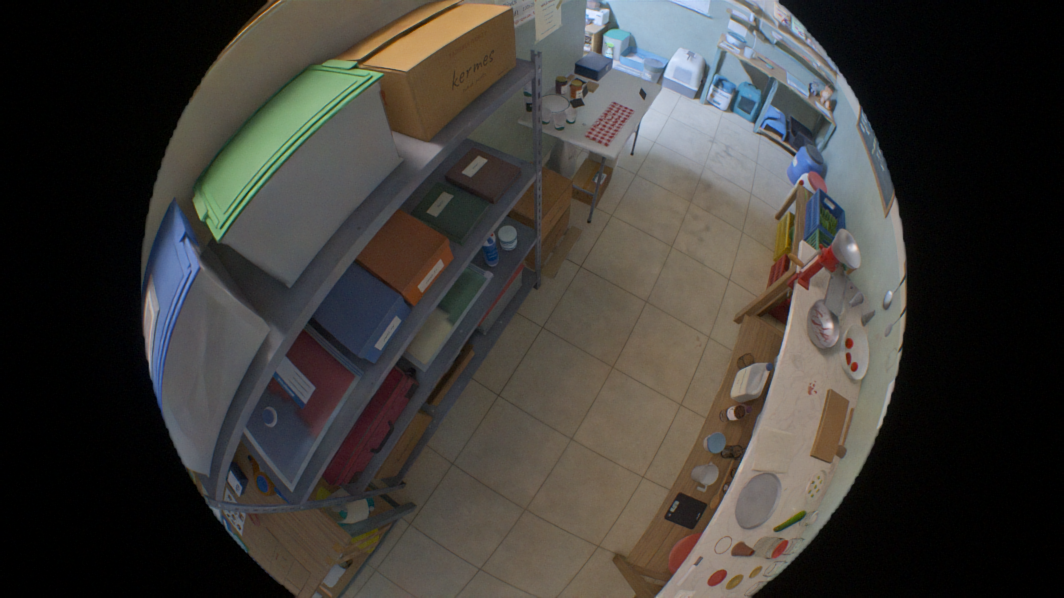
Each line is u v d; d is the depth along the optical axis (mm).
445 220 1150
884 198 1016
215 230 389
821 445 892
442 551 1566
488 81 799
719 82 2749
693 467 1578
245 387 512
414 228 1039
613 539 1571
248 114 614
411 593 1414
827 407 956
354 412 926
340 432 900
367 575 1449
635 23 3052
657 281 2214
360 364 988
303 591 694
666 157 2679
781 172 2642
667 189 2532
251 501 893
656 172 2606
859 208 1480
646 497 1665
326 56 732
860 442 728
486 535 1614
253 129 490
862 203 1430
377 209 663
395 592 1407
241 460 973
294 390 905
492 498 1709
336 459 1085
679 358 1996
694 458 1599
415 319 1044
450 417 1909
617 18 3113
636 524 1599
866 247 1314
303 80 545
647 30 3053
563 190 1906
